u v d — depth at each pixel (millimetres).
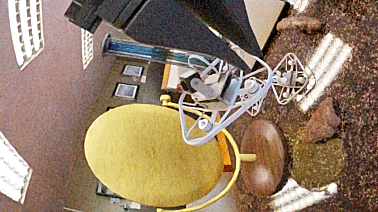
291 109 292
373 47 136
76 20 50
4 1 697
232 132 499
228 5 74
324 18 219
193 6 96
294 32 296
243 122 451
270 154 299
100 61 4490
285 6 306
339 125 189
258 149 333
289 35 311
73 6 52
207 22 108
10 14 906
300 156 250
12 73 1151
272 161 290
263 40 378
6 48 964
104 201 2912
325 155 202
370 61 143
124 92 5318
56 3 1584
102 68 4855
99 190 3037
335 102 201
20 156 1358
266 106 368
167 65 2584
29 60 1448
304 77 268
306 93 261
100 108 4620
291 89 298
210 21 103
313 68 248
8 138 1154
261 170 310
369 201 111
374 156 125
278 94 334
